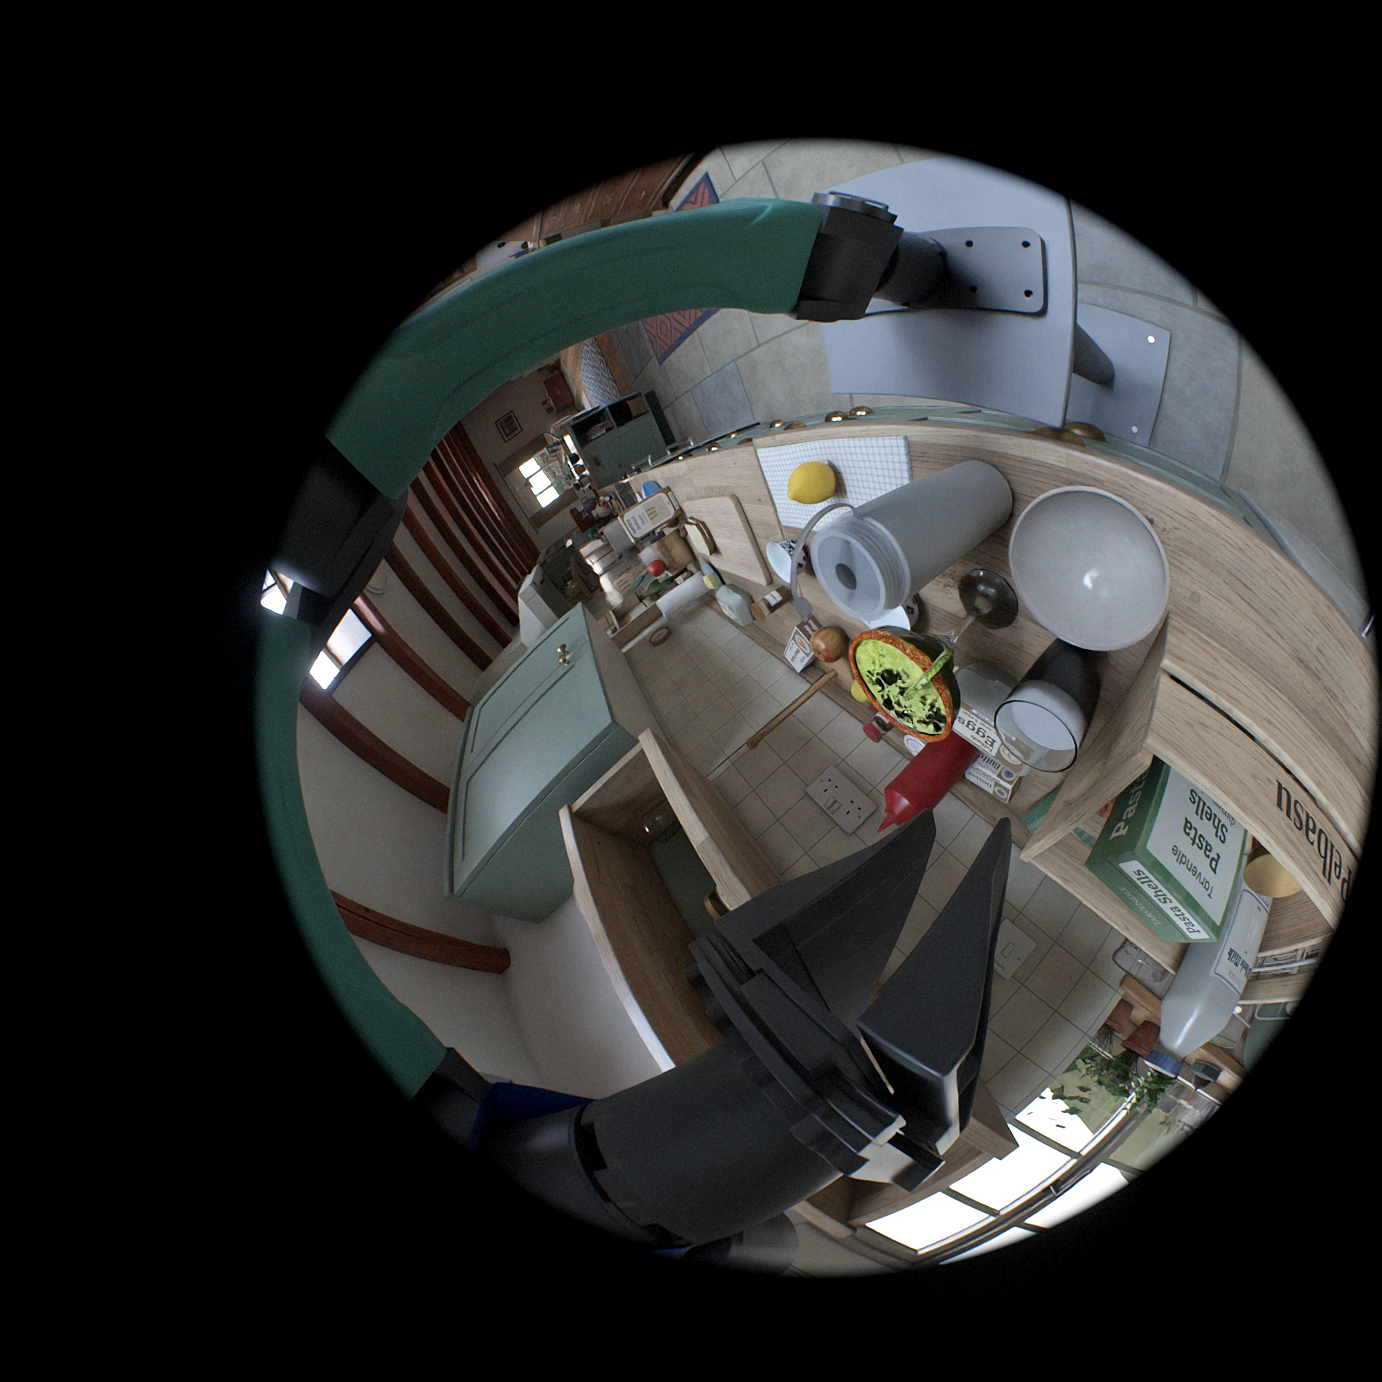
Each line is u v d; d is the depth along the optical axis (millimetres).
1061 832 215
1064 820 209
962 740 461
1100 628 194
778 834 660
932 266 67
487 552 2190
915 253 57
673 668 1087
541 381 2859
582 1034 410
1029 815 466
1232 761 80
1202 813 99
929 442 235
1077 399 435
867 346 171
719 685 972
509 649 1317
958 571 328
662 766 494
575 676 693
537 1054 342
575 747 521
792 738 796
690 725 904
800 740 788
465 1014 261
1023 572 220
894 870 100
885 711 330
